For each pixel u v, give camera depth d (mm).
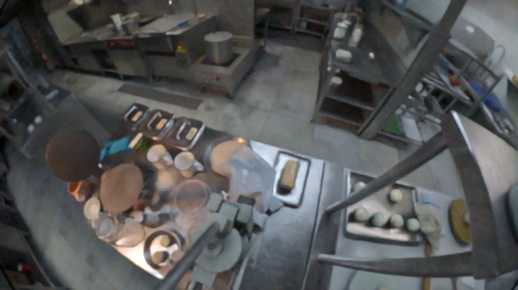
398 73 1254
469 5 1701
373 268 241
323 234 567
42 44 2292
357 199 425
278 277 475
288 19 4002
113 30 1926
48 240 887
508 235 61
